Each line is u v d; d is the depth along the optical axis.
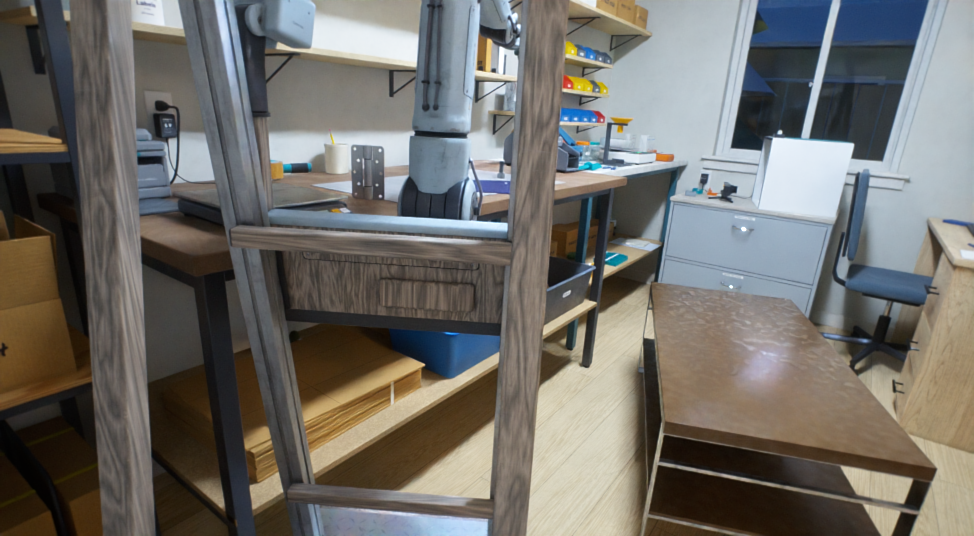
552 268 2.466
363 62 1.733
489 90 2.581
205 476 1.160
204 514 1.493
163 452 1.228
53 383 0.974
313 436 1.261
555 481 1.725
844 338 2.756
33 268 0.919
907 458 1.197
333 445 1.297
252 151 0.743
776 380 1.536
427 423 2.002
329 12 1.767
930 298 2.209
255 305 0.840
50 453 1.193
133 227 0.522
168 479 1.619
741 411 1.359
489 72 2.233
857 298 3.111
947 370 1.979
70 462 1.169
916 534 1.573
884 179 2.895
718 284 3.077
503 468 0.523
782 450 1.245
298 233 0.734
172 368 1.605
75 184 0.915
